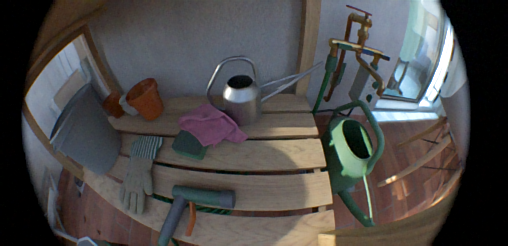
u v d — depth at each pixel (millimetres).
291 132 388
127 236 311
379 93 224
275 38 400
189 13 339
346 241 107
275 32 385
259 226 232
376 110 703
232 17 356
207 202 250
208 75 521
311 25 301
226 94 364
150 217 236
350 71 446
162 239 184
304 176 298
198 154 328
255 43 419
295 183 290
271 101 481
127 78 523
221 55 457
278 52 436
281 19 350
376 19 258
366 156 374
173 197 280
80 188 396
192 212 236
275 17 347
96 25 272
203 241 210
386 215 286
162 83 553
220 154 359
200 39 411
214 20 363
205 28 382
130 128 449
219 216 252
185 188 268
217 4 323
